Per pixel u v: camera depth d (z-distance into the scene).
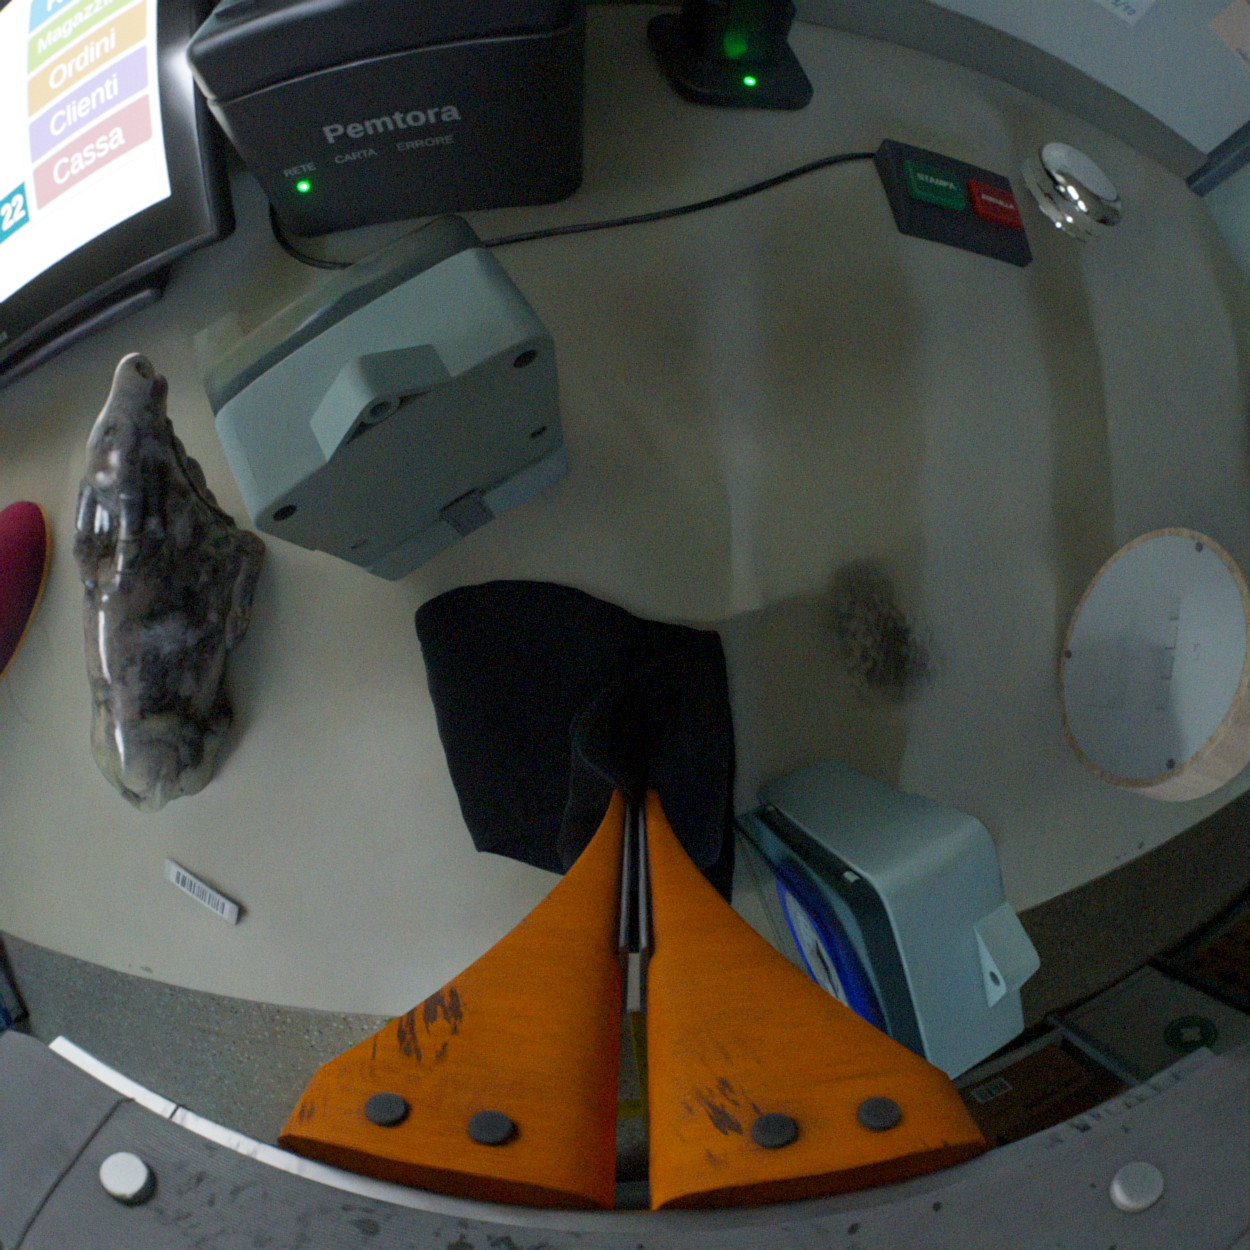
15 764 0.185
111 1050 0.940
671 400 0.218
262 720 0.201
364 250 0.211
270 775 0.200
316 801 0.201
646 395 0.217
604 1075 0.052
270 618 0.203
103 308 0.182
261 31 0.084
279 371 0.104
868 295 0.228
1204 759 0.132
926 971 0.108
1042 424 0.233
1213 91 0.147
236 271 0.205
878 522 0.222
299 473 0.104
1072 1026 1.054
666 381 0.218
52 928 0.181
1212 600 0.142
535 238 0.215
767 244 0.225
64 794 0.188
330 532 0.134
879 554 0.222
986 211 0.216
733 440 0.219
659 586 0.215
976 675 0.224
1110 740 0.182
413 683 0.206
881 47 0.244
